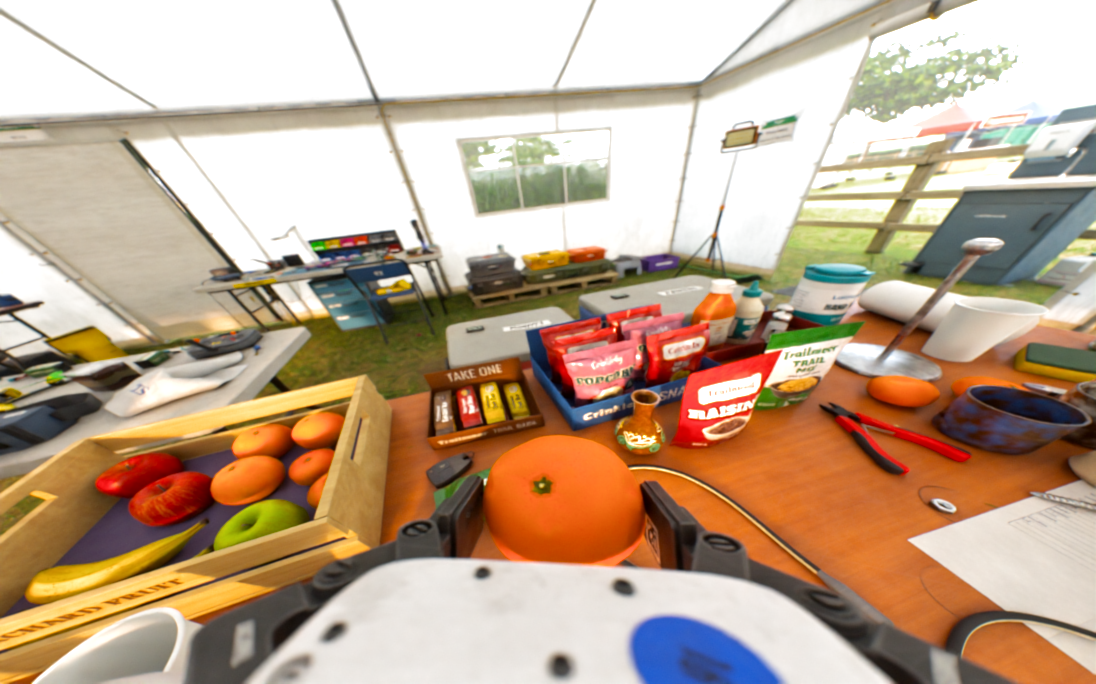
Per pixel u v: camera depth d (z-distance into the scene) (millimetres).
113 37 1563
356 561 84
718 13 2089
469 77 2284
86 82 1788
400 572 66
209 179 2337
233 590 291
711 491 362
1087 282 1401
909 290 648
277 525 321
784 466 382
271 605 71
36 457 563
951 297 590
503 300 3017
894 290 669
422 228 2956
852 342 624
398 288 2390
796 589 73
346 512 307
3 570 322
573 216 3285
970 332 497
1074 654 219
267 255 2751
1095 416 348
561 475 119
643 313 568
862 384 505
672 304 1005
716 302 560
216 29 1617
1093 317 1414
